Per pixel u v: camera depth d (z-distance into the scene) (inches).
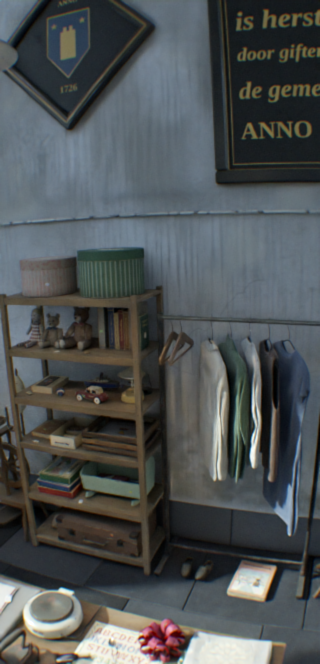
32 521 116.83
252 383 88.99
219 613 94.04
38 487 114.81
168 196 102.99
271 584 101.89
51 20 100.95
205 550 109.49
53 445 109.63
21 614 58.28
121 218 107.96
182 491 118.82
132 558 108.92
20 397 108.95
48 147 110.12
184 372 111.24
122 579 106.62
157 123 99.92
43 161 111.42
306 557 100.61
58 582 105.29
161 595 100.78
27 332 111.93
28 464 122.10
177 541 119.50
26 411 130.37
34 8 100.17
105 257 94.06
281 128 90.54
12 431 121.97
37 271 100.83
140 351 101.47
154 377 114.20
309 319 98.57
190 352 109.60
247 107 91.79
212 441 102.58
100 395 103.95
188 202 101.84
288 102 88.69
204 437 105.87
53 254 116.16
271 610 93.49
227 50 90.00
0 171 116.23
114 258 94.22
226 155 94.97
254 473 110.89
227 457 104.10
